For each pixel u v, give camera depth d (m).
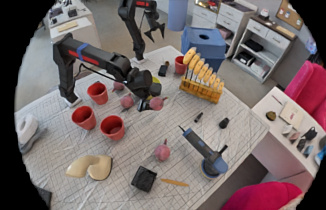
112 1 4.617
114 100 0.823
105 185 0.559
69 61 0.507
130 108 0.798
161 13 4.030
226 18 2.278
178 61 0.998
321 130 1.031
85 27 1.857
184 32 1.683
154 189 0.568
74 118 0.648
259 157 1.225
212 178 0.596
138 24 3.475
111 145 0.664
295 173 0.954
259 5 2.087
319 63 1.407
